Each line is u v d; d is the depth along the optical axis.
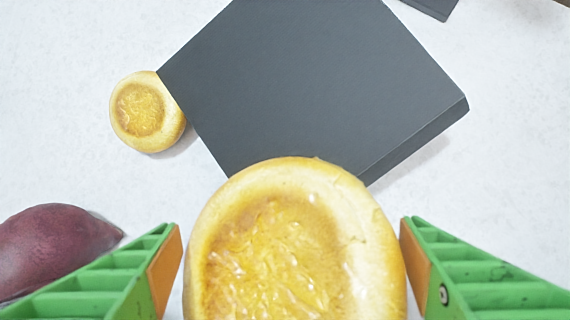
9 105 0.381
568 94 0.333
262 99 0.261
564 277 0.307
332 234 0.105
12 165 0.369
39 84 0.382
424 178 0.331
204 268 0.117
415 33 0.356
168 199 0.349
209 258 0.117
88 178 0.359
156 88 0.323
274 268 0.111
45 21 0.395
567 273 0.308
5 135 0.375
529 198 0.321
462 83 0.344
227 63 0.269
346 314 0.099
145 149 0.331
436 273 0.090
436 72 0.231
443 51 0.351
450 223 0.323
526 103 0.335
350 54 0.246
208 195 0.346
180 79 0.279
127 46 0.381
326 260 0.104
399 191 0.331
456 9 0.357
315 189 0.109
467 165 0.330
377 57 0.241
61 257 0.291
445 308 0.085
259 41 0.263
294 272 0.108
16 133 0.375
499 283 0.084
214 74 0.272
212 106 0.271
